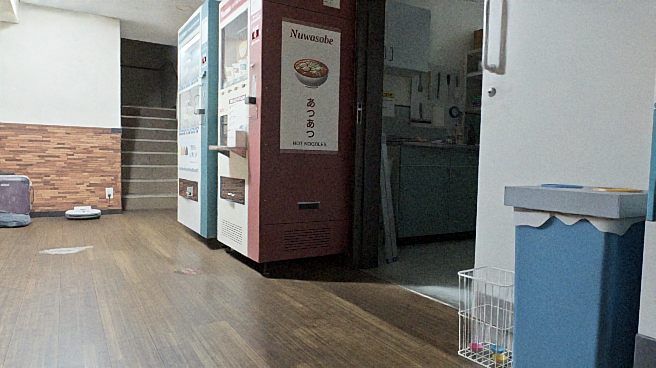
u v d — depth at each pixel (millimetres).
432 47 4115
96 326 1758
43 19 4582
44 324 1766
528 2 1692
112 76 4952
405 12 3536
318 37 2620
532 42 1679
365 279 2539
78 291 2198
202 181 3291
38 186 4644
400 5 3504
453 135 4326
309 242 2677
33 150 4604
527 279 1306
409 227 3506
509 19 1765
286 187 2572
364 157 2723
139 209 5468
